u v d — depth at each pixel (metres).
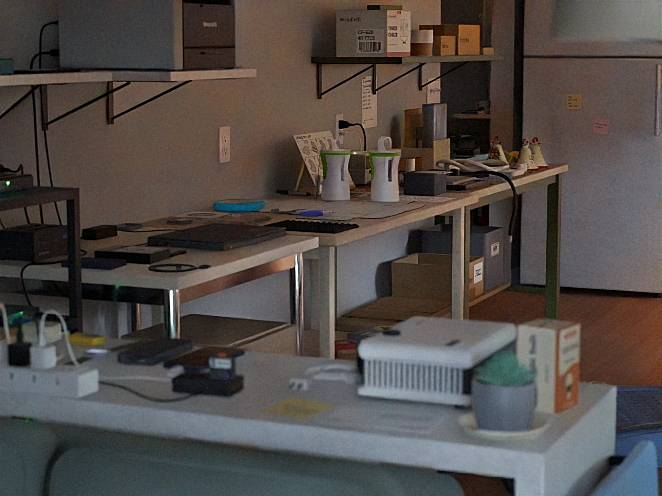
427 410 1.984
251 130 4.763
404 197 4.814
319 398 2.052
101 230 3.790
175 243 3.605
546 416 1.951
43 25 3.677
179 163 4.346
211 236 3.645
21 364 2.094
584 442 1.963
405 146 5.861
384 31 5.031
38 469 1.789
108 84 3.952
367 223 4.125
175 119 4.309
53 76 3.269
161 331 3.702
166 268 3.304
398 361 2.007
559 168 6.020
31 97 3.648
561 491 1.864
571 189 7.295
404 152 5.849
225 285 3.453
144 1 3.506
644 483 2.038
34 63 3.652
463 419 1.887
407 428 1.887
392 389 2.012
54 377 2.062
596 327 6.531
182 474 1.684
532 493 1.786
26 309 3.198
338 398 2.052
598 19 1.362
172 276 3.191
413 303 5.611
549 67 7.260
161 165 4.250
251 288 4.827
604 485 1.885
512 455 1.790
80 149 3.861
